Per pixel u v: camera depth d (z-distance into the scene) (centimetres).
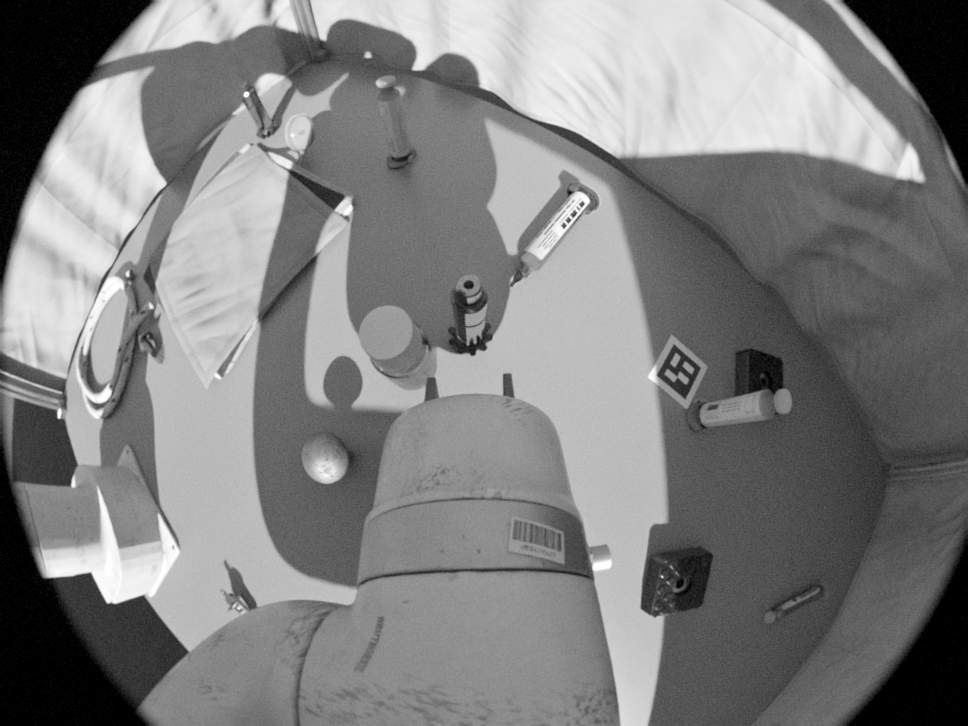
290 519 21.4
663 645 20.6
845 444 25.4
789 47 8.3
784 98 12.5
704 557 20.8
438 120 29.6
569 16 17.2
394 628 6.4
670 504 23.4
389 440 13.3
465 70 29.0
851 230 15.7
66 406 19.3
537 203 27.8
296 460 22.4
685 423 24.7
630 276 26.9
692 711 18.3
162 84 15.0
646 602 20.9
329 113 29.6
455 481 10.6
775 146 16.8
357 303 25.1
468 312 17.4
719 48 12.7
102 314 22.9
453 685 5.1
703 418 23.3
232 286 23.9
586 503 23.1
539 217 27.5
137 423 21.2
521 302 25.8
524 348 25.1
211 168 27.7
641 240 27.8
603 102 24.9
